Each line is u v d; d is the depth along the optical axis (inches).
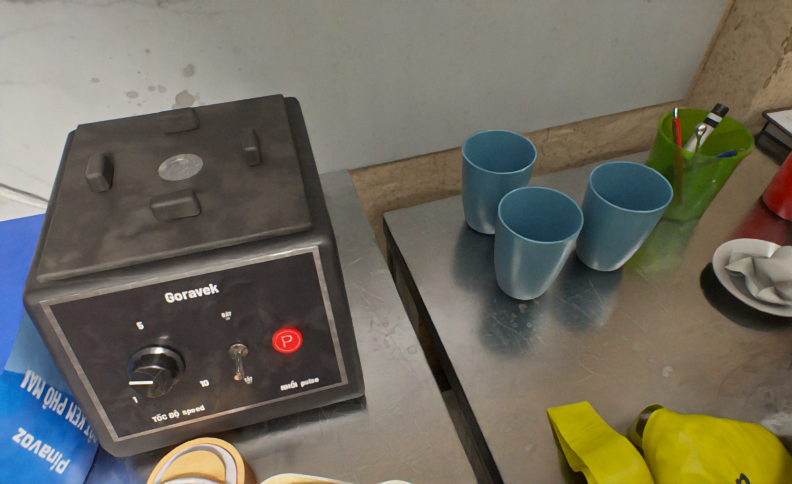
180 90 23.38
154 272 14.58
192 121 18.36
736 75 30.95
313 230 15.50
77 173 17.10
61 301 14.16
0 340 14.85
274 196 16.12
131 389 15.82
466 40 26.12
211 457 16.52
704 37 31.12
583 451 16.67
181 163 17.33
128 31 20.92
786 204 24.98
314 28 23.22
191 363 15.93
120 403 15.94
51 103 22.06
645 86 32.62
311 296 15.93
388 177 31.63
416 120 28.87
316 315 16.26
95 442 17.83
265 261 15.07
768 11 28.09
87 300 14.30
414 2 23.79
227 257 14.91
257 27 22.41
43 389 15.30
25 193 24.74
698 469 14.74
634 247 21.64
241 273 15.05
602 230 21.14
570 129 33.59
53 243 14.90
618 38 29.10
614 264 22.70
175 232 15.11
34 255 15.11
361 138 28.59
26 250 17.37
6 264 16.94
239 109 19.59
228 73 23.50
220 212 15.67
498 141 23.98
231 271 14.95
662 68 31.93
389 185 32.16
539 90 30.09
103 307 14.50
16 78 20.92
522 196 21.08
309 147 18.56
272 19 22.36
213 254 14.93
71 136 19.12
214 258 14.87
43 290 14.16
